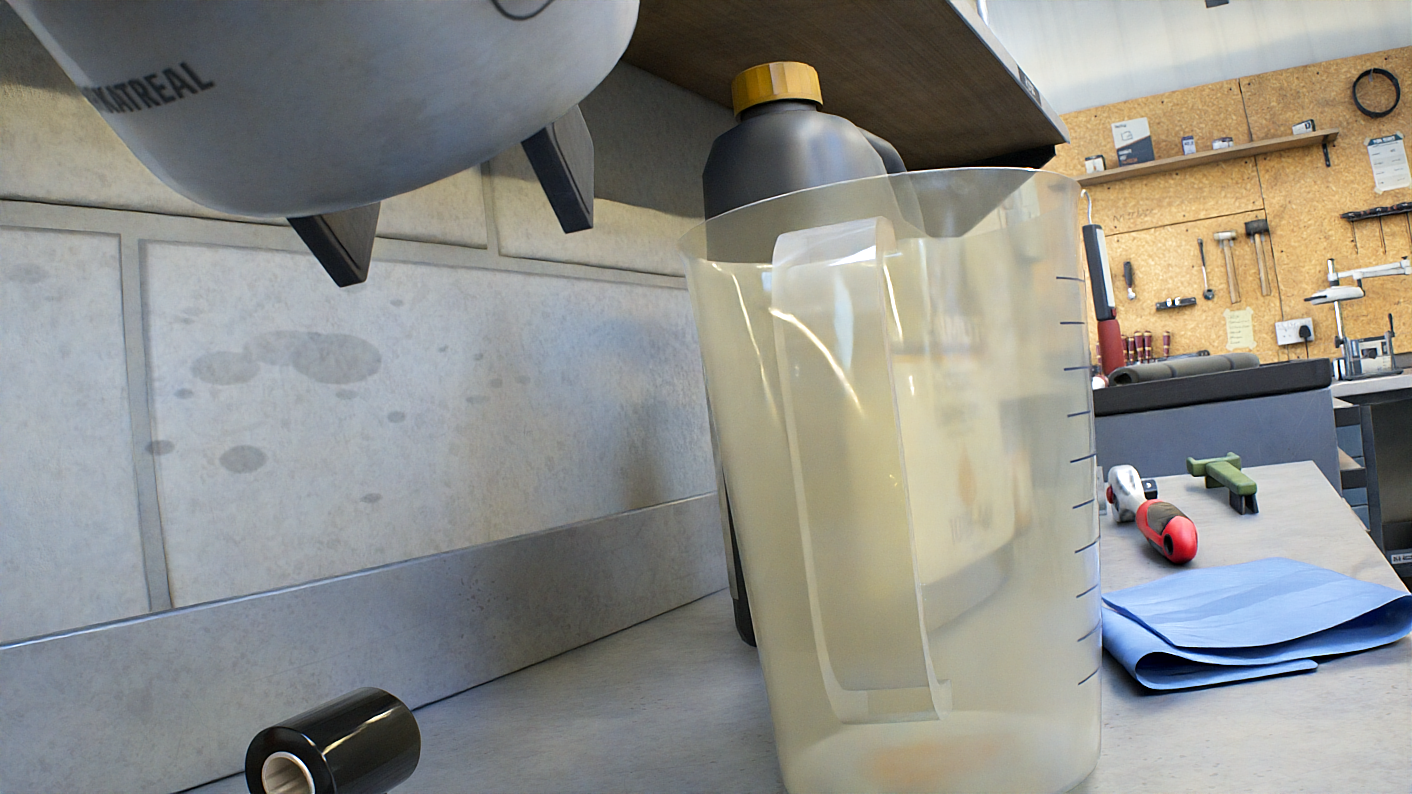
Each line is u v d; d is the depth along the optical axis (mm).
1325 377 1016
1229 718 284
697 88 765
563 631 544
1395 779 211
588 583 569
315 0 90
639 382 666
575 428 600
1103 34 3882
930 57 745
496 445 537
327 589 412
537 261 593
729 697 412
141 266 368
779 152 469
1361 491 2739
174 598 362
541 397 576
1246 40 3571
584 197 140
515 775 338
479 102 107
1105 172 3727
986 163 1092
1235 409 1074
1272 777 233
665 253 714
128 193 363
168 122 103
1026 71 4067
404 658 444
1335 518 587
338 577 419
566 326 605
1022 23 4062
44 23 93
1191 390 1097
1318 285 3452
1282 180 3506
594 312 632
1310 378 1023
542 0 102
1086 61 3928
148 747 328
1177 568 530
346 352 455
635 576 610
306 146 105
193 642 352
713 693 421
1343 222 3387
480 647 487
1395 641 317
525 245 579
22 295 321
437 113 105
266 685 378
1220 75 3638
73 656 309
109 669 320
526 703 440
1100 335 1673
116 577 341
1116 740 288
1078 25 3935
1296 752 245
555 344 593
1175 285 3754
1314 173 3437
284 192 112
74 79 104
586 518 597
